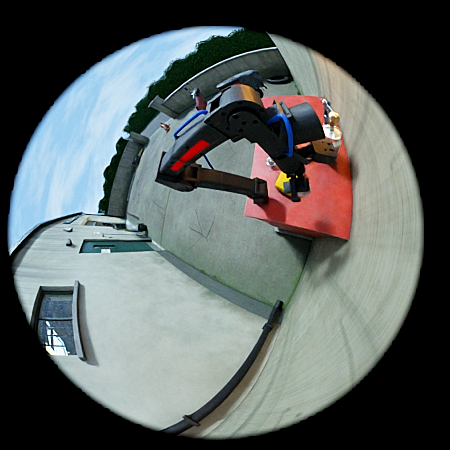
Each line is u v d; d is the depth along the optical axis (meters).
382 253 0.072
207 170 0.313
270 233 1.422
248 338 0.784
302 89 0.508
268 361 0.473
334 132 0.162
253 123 0.094
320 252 0.653
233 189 0.356
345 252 0.278
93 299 0.634
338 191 0.289
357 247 0.196
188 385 0.281
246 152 1.620
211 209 2.003
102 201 5.350
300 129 0.088
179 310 1.035
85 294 0.612
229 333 0.841
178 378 0.321
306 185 0.184
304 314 0.477
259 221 1.515
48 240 0.715
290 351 0.320
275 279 1.344
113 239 2.419
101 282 0.922
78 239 1.535
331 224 0.317
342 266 0.275
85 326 0.324
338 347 0.079
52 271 0.423
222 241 1.852
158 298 1.119
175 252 2.585
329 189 0.314
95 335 0.326
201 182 0.313
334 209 0.307
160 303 1.051
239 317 1.085
